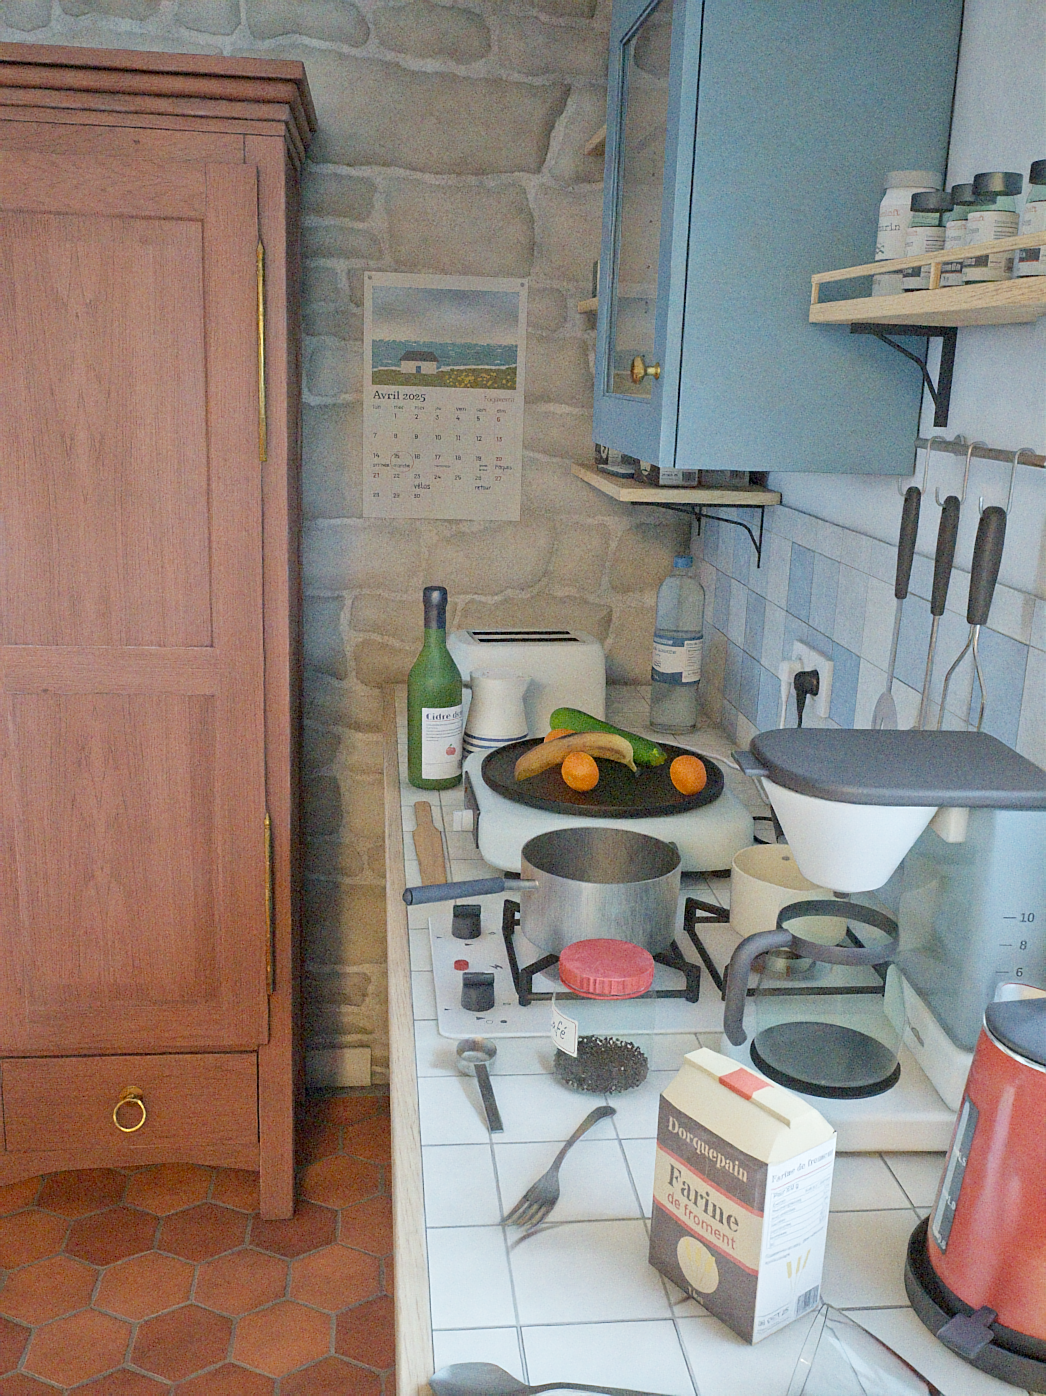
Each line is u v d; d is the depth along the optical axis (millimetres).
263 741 2179
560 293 2525
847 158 1480
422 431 2558
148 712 2146
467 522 2613
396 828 1832
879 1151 1111
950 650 1454
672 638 2313
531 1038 1276
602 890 1314
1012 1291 858
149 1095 2332
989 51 1396
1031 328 1303
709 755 2227
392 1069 1211
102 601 2094
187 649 2127
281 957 2298
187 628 2121
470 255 2490
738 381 1527
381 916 2798
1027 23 1315
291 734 2251
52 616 2091
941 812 1085
